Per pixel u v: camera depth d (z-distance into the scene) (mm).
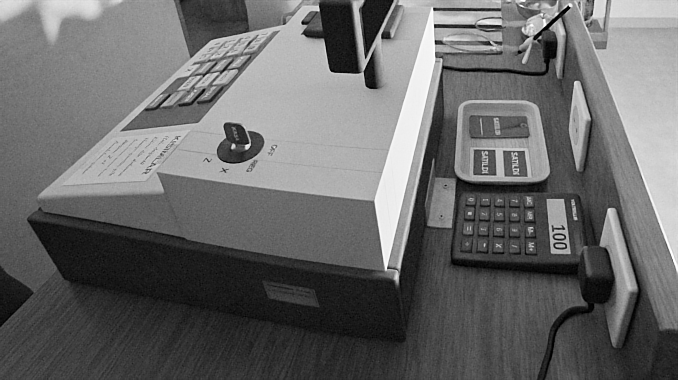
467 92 754
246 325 402
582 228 463
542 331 383
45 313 420
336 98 439
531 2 1026
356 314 371
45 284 448
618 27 2808
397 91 444
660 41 2602
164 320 408
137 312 416
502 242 459
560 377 347
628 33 2725
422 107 542
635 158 427
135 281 419
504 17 1008
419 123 520
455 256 454
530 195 518
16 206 1215
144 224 386
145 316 412
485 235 472
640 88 2192
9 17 1205
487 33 937
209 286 395
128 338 393
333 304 370
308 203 330
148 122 492
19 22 1233
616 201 395
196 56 660
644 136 1868
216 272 382
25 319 416
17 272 1219
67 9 1397
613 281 352
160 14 1860
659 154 1758
